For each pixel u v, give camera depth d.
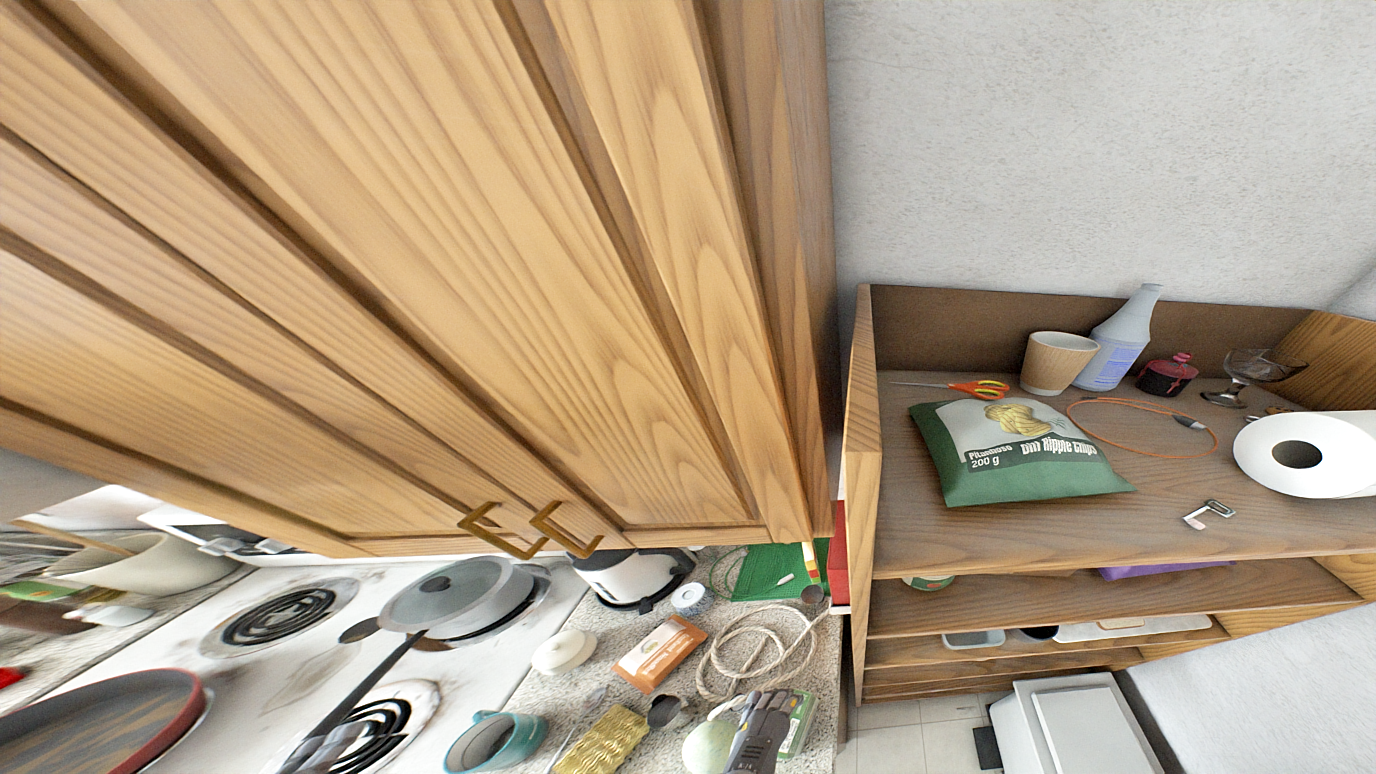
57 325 0.192
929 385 0.550
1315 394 0.583
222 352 0.210
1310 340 0.590
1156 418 0.519
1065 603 0.480
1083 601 0.485
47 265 0.174
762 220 0.197
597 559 0.688
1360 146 0.426
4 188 0.148
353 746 0.570
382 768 0.552
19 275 0.174
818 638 0.762
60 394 0.223
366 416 0.254
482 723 0.551
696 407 0.279
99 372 0.214
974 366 0.616
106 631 0.678
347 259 0.185
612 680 0.670
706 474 0.343
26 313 0.186
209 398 0.234
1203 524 0.332
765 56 0.151
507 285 0.196
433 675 0.659
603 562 0.685
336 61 0.131
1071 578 0.516
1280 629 0.666
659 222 0.178
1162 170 0.427
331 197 0.161
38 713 0.554
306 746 0.330
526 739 0.556
